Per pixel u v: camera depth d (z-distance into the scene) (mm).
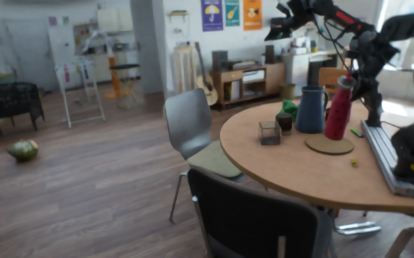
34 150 2718
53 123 3912
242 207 623
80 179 2233
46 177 2288
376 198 638
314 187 723
